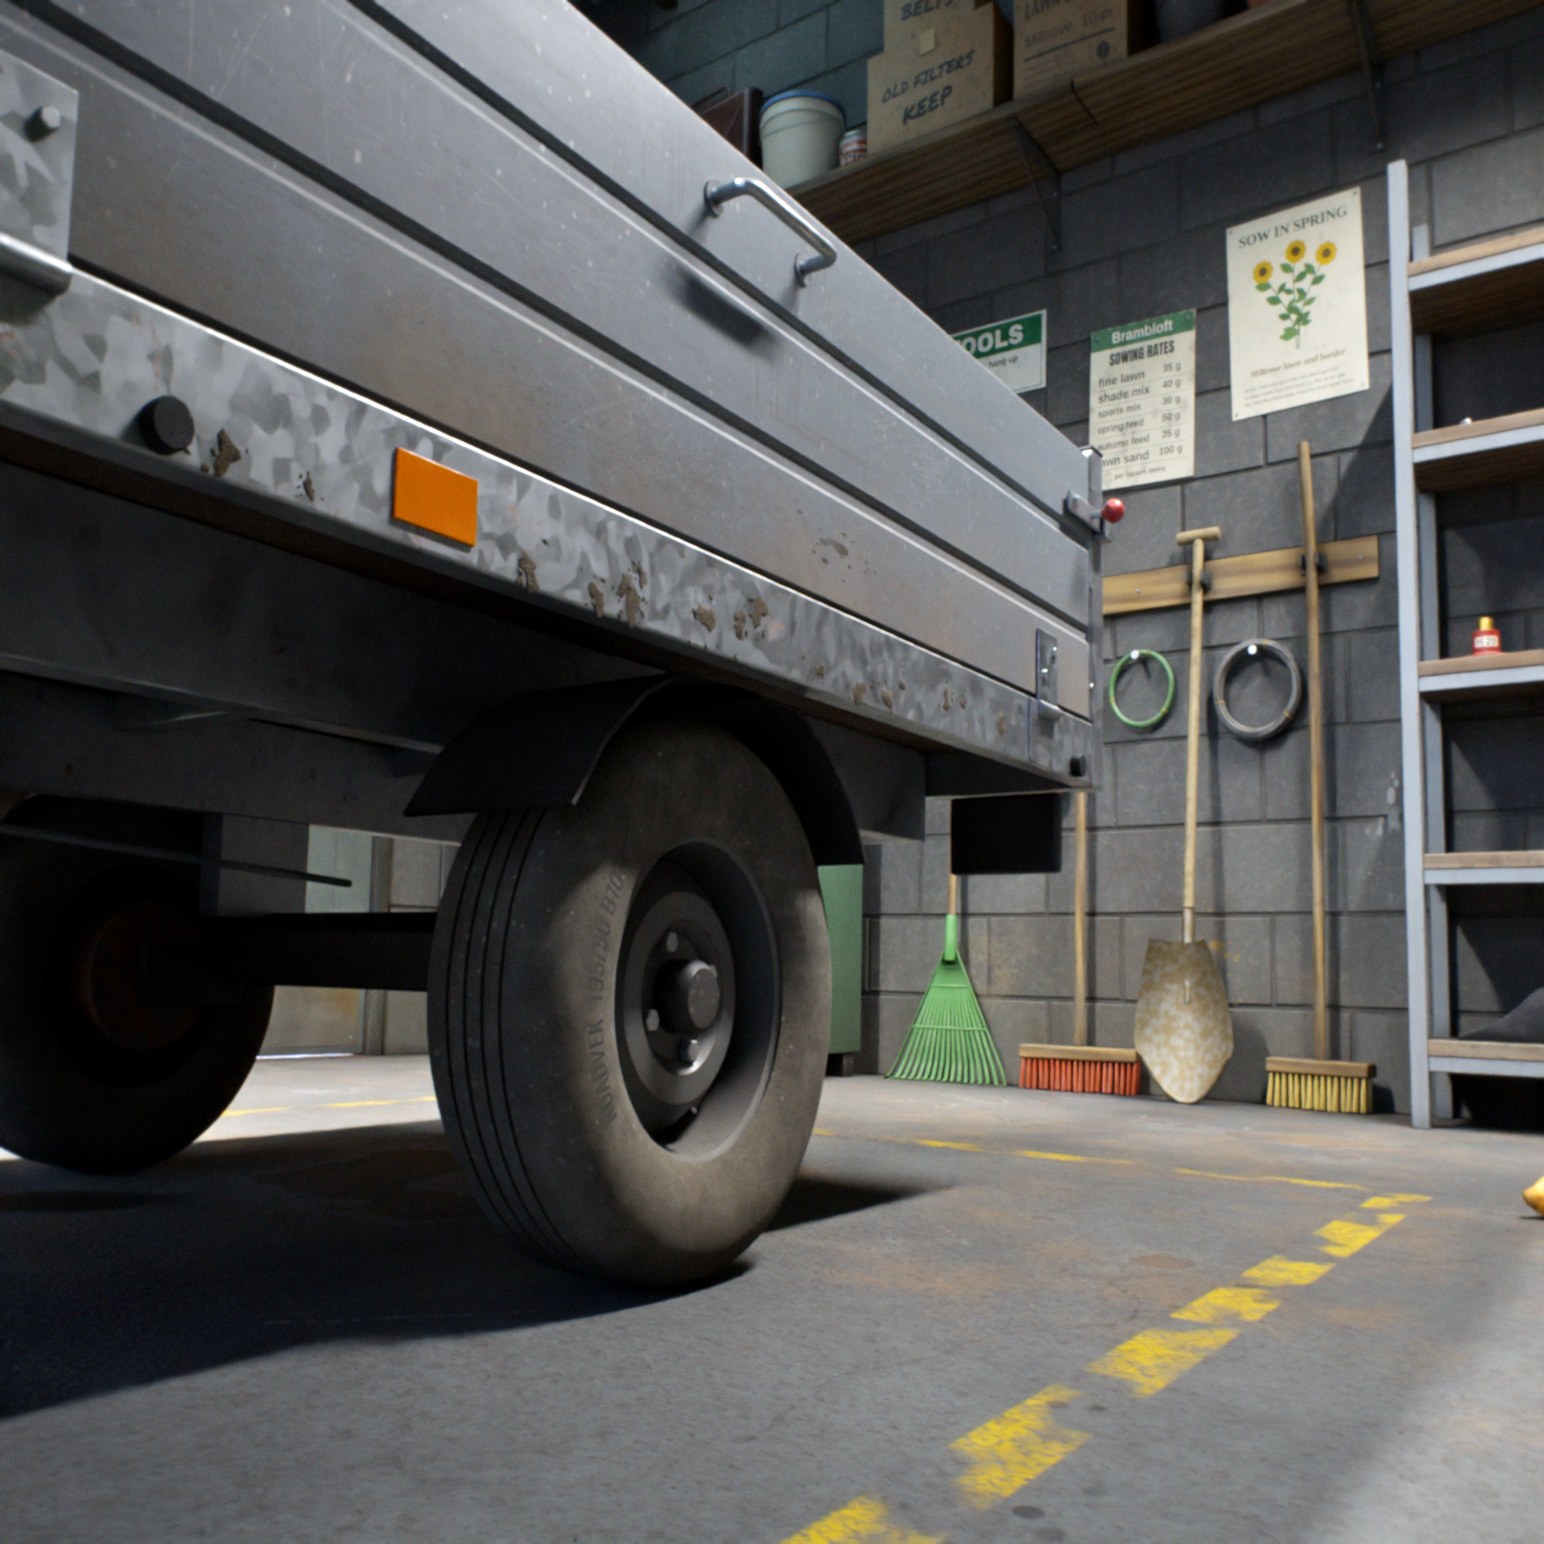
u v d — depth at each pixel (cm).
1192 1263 139.9
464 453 91.7
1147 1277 132.5
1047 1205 173.9
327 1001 413.1
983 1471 78.8
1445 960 313.4
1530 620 313.3
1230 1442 85.0
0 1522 68.0
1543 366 315.9
